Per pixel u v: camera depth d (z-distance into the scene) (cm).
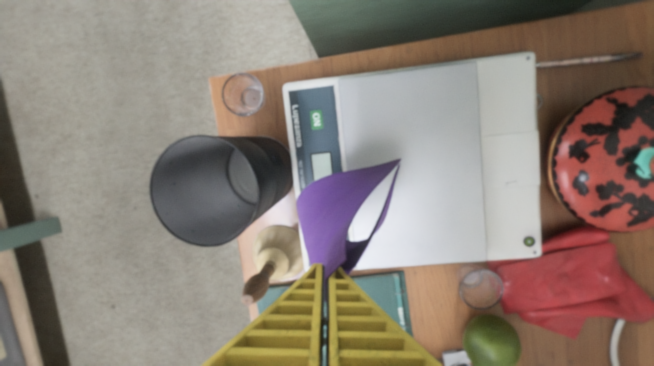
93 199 153.8
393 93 42.5
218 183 49.4
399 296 52.2
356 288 14.6
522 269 48.1
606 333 51.3
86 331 162.9
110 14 142.4
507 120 42.8
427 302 53.2
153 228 153.0
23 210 157.7
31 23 146.0
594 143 38.7
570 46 46.8
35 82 149.2
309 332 11.7
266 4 136.2
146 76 144.4
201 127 145.1
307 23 50.9
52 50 146.7
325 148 45.2
